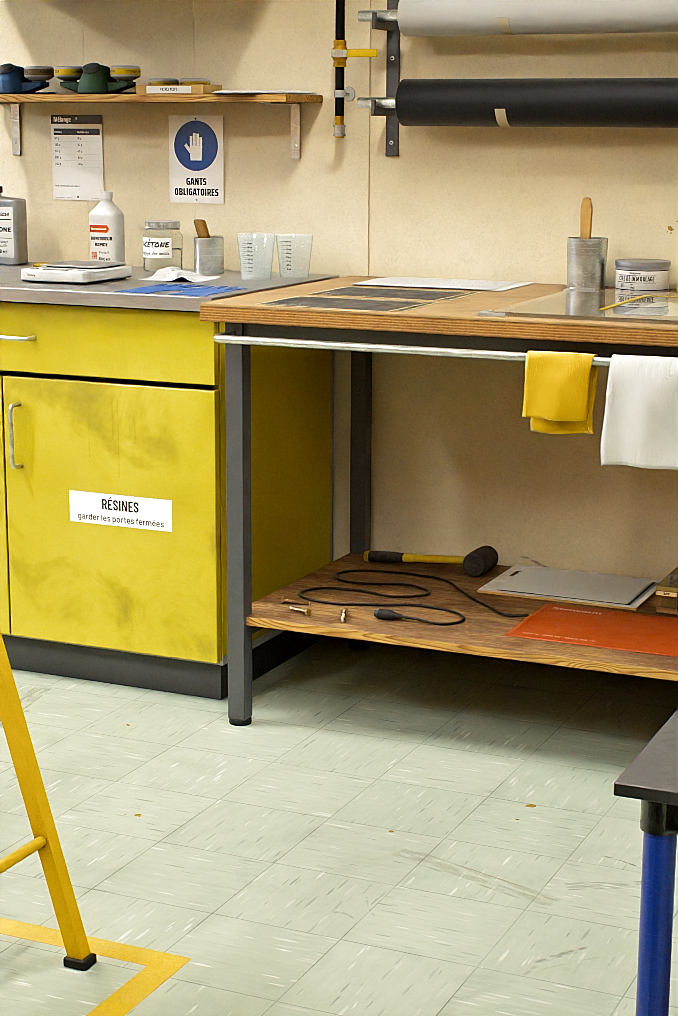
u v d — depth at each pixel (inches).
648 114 151.79
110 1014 103.87
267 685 164.42
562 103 154.35
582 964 110.35
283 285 161.16
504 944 112.98
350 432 171.60
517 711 157.53
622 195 159.75
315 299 147.87
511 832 130.76
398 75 165.68
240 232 175.75
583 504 166.75
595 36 158.03
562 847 128.10
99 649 164.47
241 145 173.93
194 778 141.15
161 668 162.11
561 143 161.09
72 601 162.28
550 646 143.38
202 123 175.02
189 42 174.08
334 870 123.99
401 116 160.90
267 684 164.71
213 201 176.15
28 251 186.06
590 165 160.40
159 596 158.40
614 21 151.70
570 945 112.89
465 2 156.58
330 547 176.77
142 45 176.20
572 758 145.99
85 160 181.11
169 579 157.64
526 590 159.28
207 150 175.36
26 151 183.86
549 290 157.18
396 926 115.43
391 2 164.54
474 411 169.38
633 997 106.23
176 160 176.94
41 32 180.51
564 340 133.15
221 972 109.09
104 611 161.07
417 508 173.68
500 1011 104.48
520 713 157.01
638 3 150.41
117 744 148.73
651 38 156.10
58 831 130.53
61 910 109.14
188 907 118.06
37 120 182.64
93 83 172.20
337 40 165.16
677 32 155.10
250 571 151.52
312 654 174.02
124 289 156.16
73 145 181.34
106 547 159.68
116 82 172.46
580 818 133.44
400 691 162.89
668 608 153.00
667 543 164.18
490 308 141.89
